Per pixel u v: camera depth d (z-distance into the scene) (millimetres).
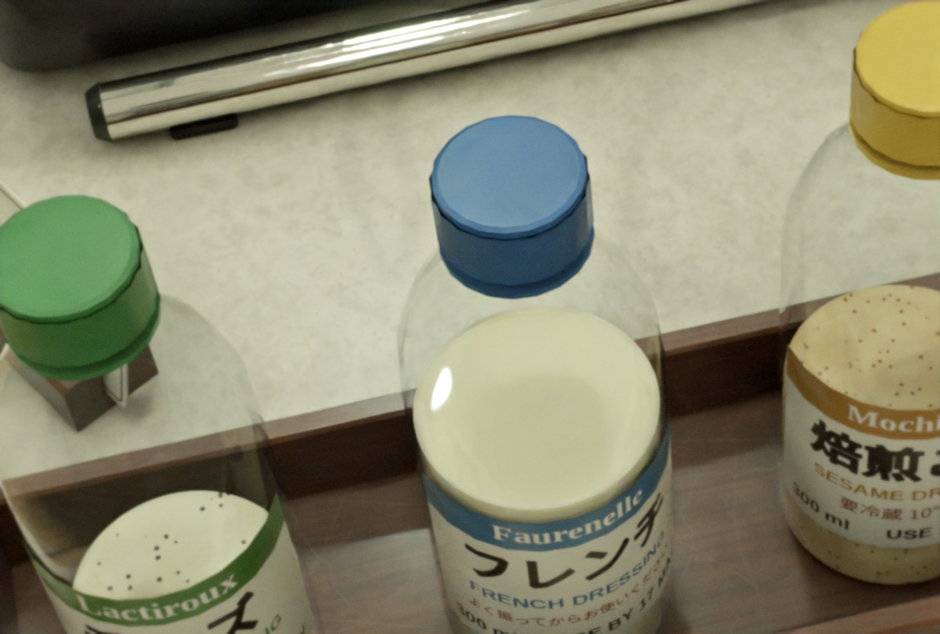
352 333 692
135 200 731
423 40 735
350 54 734
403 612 621
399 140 737
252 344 693
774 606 613
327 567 632
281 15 751
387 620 620
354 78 737
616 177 720
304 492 645
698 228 706
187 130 742
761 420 649
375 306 698
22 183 739
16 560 641
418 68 739
